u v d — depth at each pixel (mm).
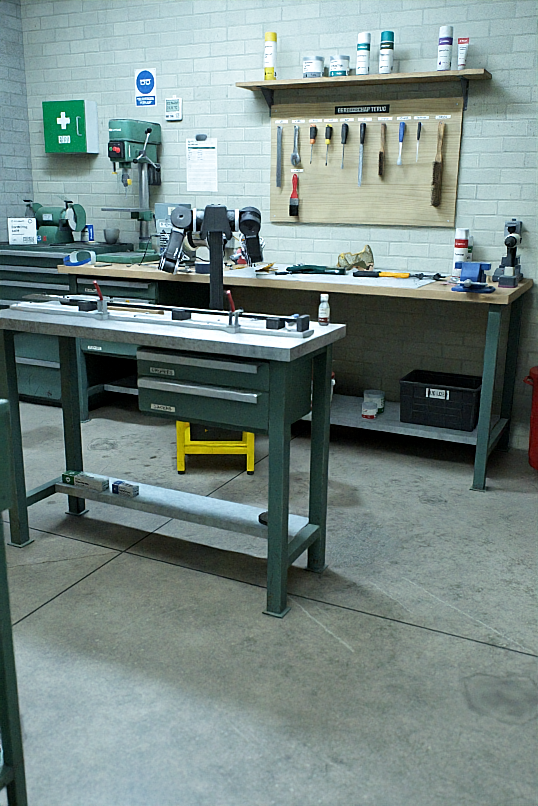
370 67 3929
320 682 2104
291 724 1937
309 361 2504
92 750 1838
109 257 4348
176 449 3991
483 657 2228
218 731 1908
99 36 4573
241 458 3868
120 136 4215
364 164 4042
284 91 4158
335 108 4038
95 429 4307
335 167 4115
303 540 2552
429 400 3776
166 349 2542
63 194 4967
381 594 2571
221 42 4247
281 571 2387
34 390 4733
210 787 1728
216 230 3440
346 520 3150
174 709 1987
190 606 2481
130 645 2264
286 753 1836
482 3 3632
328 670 2158
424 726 1936
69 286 4234
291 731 1911
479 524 3129
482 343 4017
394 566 2766
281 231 4362
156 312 2643
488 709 2003
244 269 4056
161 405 2444
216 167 4440
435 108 3820
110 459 3829
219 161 4426
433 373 4026
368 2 3857
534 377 3643
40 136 4936
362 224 4146
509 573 2726
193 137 4462
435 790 1728
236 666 2171
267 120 4240
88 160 4819
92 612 2439
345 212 4151
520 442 4055
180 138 4500
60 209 4686
